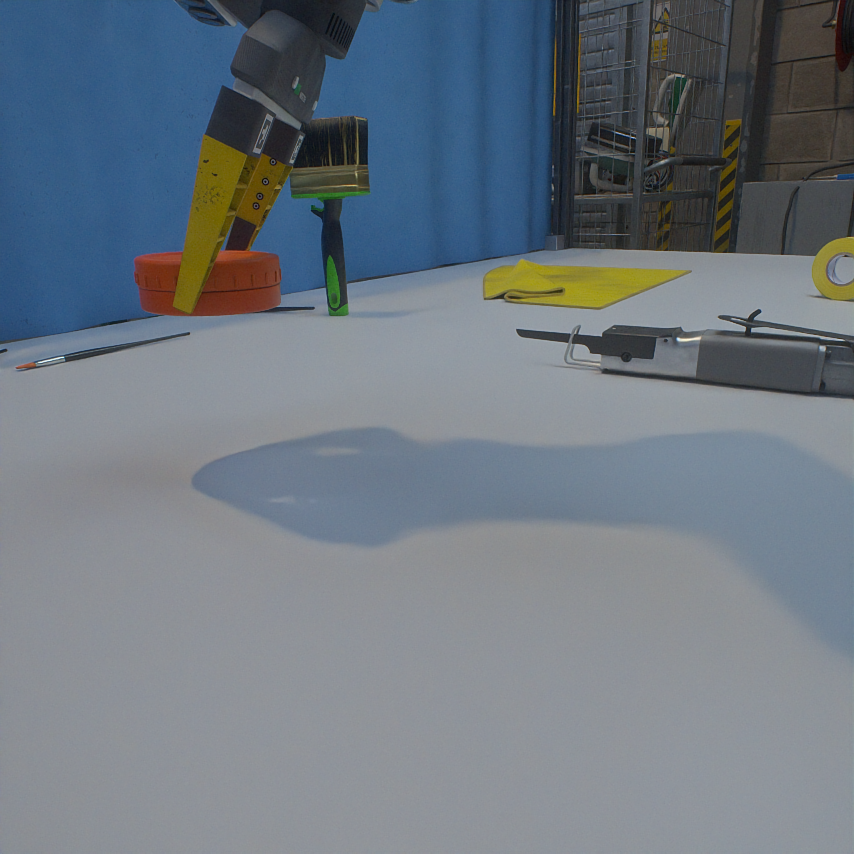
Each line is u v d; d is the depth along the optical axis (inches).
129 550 12.64
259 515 13.82
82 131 34.33
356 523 13.31
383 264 52.54
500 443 17.12
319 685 8.94
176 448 17.76
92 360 28.30
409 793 7.27
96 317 36.71
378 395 21.61
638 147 83.28
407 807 7.10
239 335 32.05
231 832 6.89
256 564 11.97
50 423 20.28
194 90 38.54
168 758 7.85
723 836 6.61
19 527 13.73
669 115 96.51
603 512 13.31
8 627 10.44
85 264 35.68
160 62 36.57
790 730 7.85
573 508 13.53
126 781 7.55
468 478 15.14
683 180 114.30
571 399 20.36
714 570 11.16
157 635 10.12
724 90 98.16
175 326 35.13
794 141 108.23
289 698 8.73
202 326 34.78
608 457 15.95
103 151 35.14
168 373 25.57
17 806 7.27
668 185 116.13
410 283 47.32
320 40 12.86
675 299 36.56
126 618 10.56
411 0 13.65
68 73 33.28
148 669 9.38
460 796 7.20
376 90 48.29
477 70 55.26
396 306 38.13
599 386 21.53
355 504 14.12
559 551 11.96
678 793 7.11
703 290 39.13
